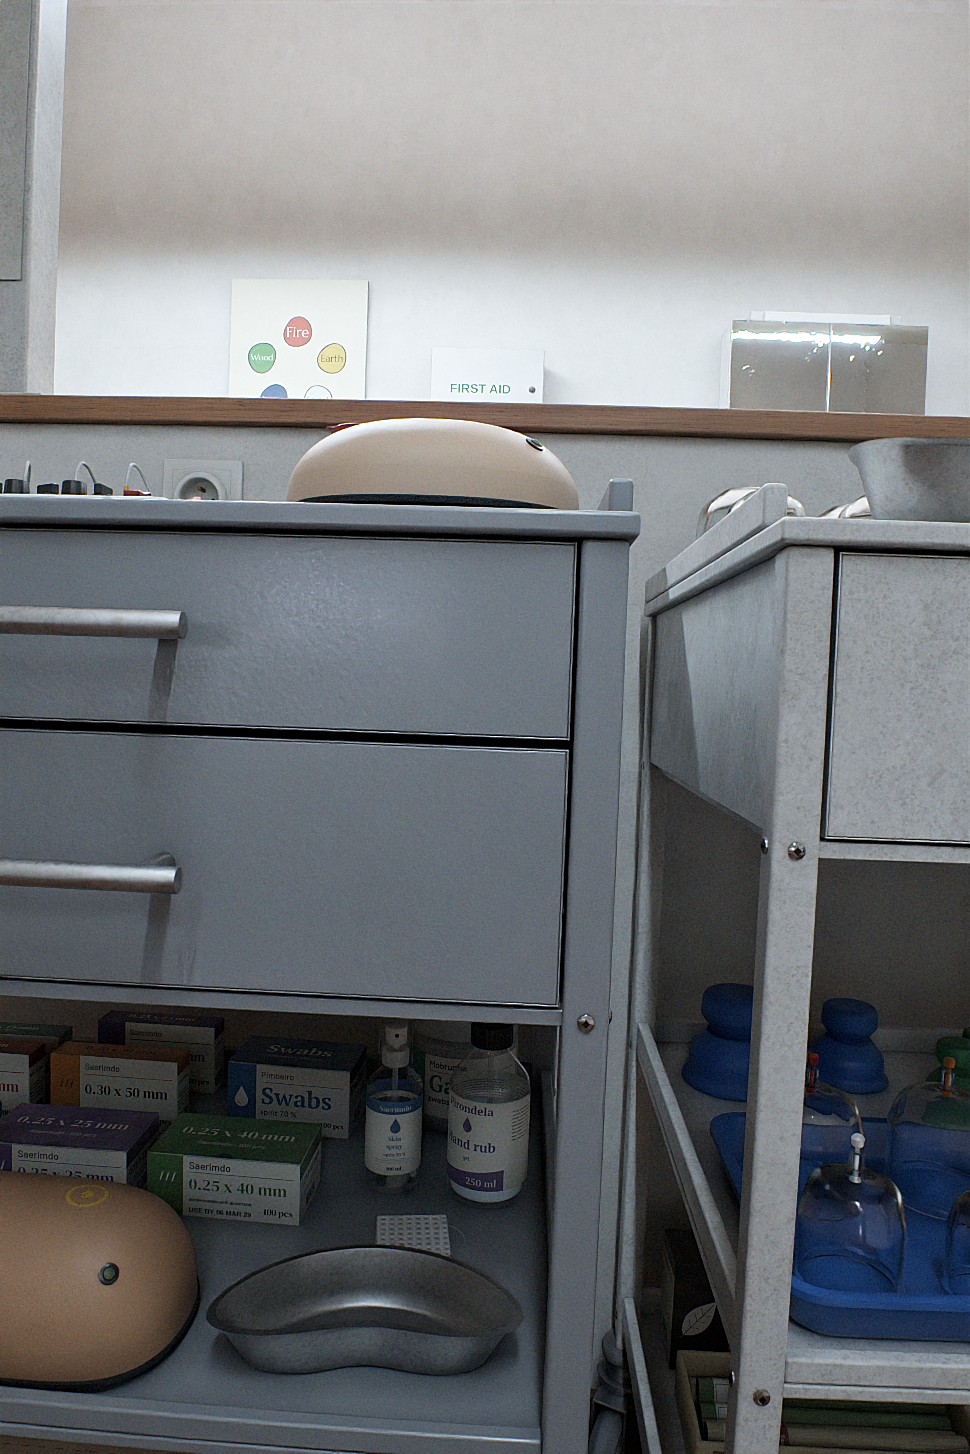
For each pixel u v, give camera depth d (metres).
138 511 0.430
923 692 0.425
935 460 0.440
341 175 3.125
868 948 0.926
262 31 3.113
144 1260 0.514
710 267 3.089
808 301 3.081
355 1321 0.507
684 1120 0.679
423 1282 0.567
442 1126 0.789
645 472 0.912
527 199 3.104
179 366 3.179
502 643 0.432
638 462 0.912
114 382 3.191
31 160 0.933
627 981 0.937
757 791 0.475
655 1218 0.948
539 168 3.097
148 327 3.177
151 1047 0.800
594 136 3.084
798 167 3.061
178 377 3.181
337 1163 0.740
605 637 0.428
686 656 0.694
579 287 3.111
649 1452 0.706
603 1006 0.436
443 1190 0.706
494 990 0.440
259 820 0.441
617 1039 0.941
